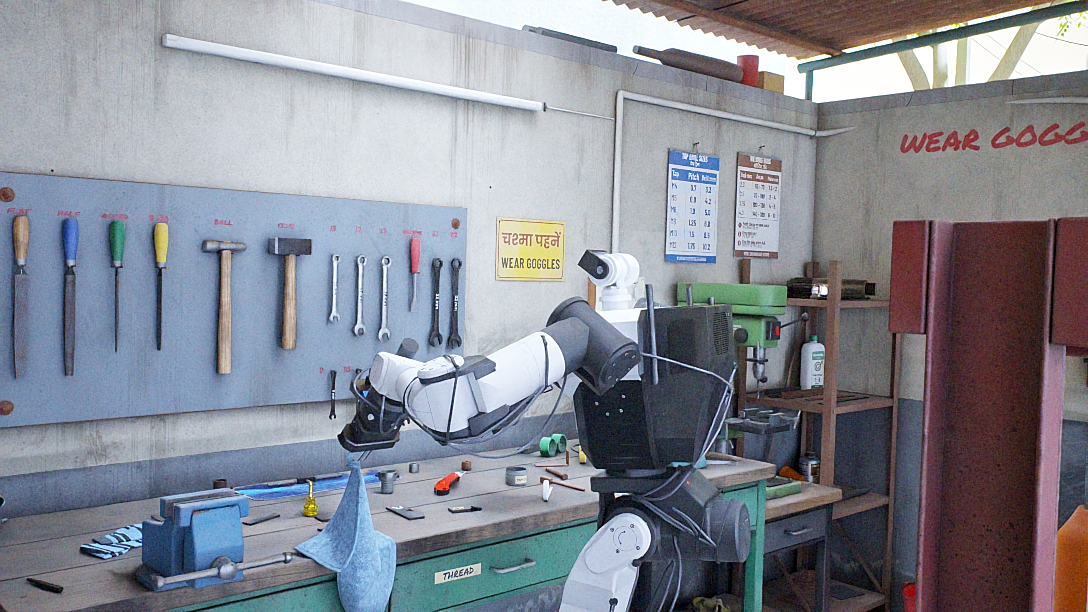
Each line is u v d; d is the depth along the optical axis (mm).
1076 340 742
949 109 3790
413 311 2798
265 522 2146
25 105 2128
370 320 2721
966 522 840
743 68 3913
